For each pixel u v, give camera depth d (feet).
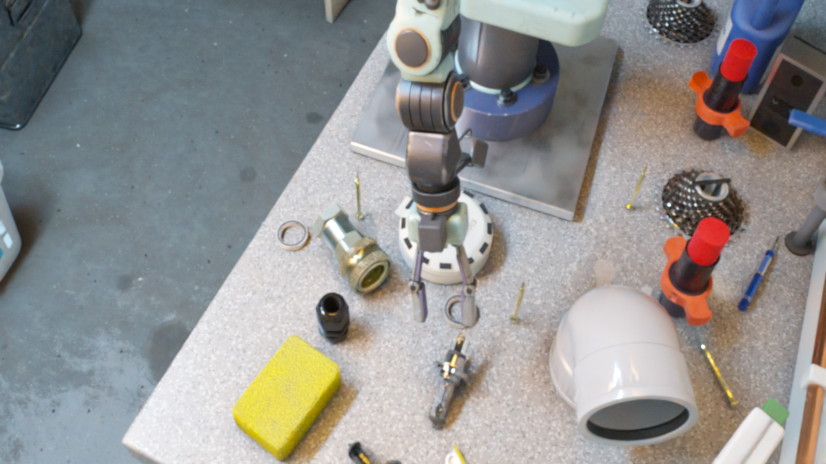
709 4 3.849
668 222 3.134
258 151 7.111
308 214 3.108
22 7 6.832
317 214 3.110
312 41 7.885
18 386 5.847
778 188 3.257
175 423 2.638
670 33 3.714
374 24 8.049
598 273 3.008
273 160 7.062
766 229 3.145
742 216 3.147
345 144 3.307
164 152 7.064
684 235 3.103
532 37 3.050
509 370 2.779
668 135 3.392
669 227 3.128
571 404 2.702
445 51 2.028
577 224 3.127
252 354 2.779
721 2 3.860
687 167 3.287
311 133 7.247
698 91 3.334
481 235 2.946
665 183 3.239
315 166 3.238
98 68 7.579
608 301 2.439
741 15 3.321
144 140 7.129
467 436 2.646
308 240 3.042
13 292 6.262
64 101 7.342
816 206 2.926
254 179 6.940
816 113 3.489
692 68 3.612
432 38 1.992
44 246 6.498
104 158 7.004
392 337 2.831
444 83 2.105
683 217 3.123
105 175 6.905
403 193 3.180
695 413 2.299
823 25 3.798
